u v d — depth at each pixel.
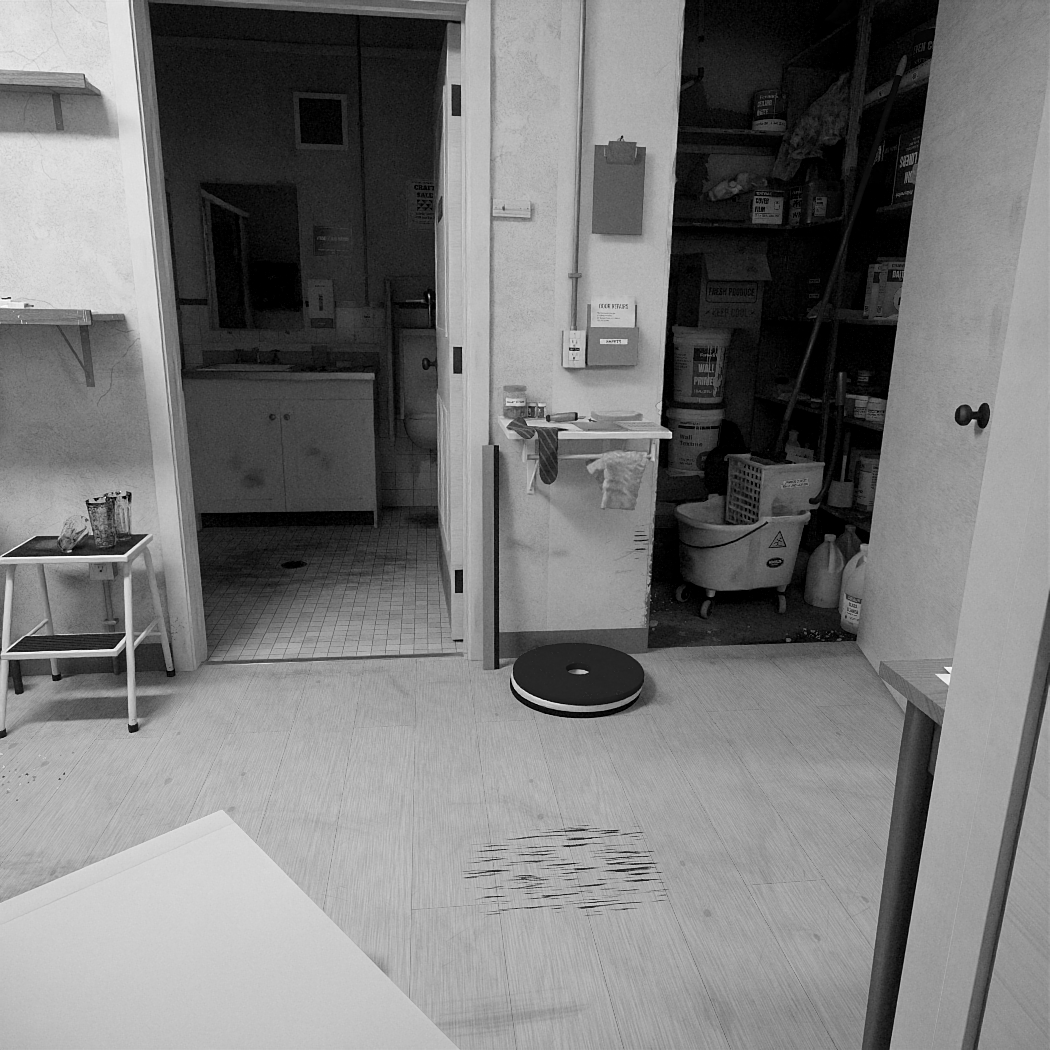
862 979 1.517
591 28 2.397
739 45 4.139
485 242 2.502
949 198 2.339
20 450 2.505
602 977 1.512
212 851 0.668
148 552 2.534
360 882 1.750
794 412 4.655
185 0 2.317
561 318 2.602
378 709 2.500
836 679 2.757
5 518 2.551
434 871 1.788
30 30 2.229
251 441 4.326
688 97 4.173
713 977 1.516
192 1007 0.521
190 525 2.687
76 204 2.351
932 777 1.055
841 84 3.635
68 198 2.344
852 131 3.447
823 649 3.001
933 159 2.478
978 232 2.134
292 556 4.000
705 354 4.026
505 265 2.540
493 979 1.503
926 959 0.688
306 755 2.239
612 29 2.405
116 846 1.852
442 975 1.510
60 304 2.413
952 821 0.651
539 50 2.396
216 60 4.299
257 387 4.270
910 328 2.611
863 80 3.400
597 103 2.452
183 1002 0.524
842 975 1.525
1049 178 0.540
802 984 1.503
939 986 0.671
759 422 4.645
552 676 2.590
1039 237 0.550
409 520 4.707
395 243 4.640
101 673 2.710
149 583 2.573
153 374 2.483
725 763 2.234
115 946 0.568
